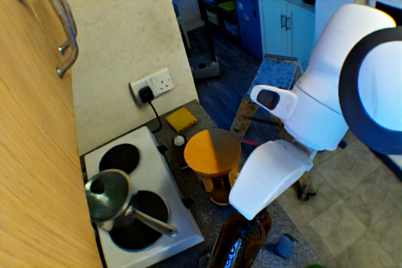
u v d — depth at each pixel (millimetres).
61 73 312
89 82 818
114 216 591
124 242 622
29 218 114
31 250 100
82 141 957
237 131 1451
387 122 142
